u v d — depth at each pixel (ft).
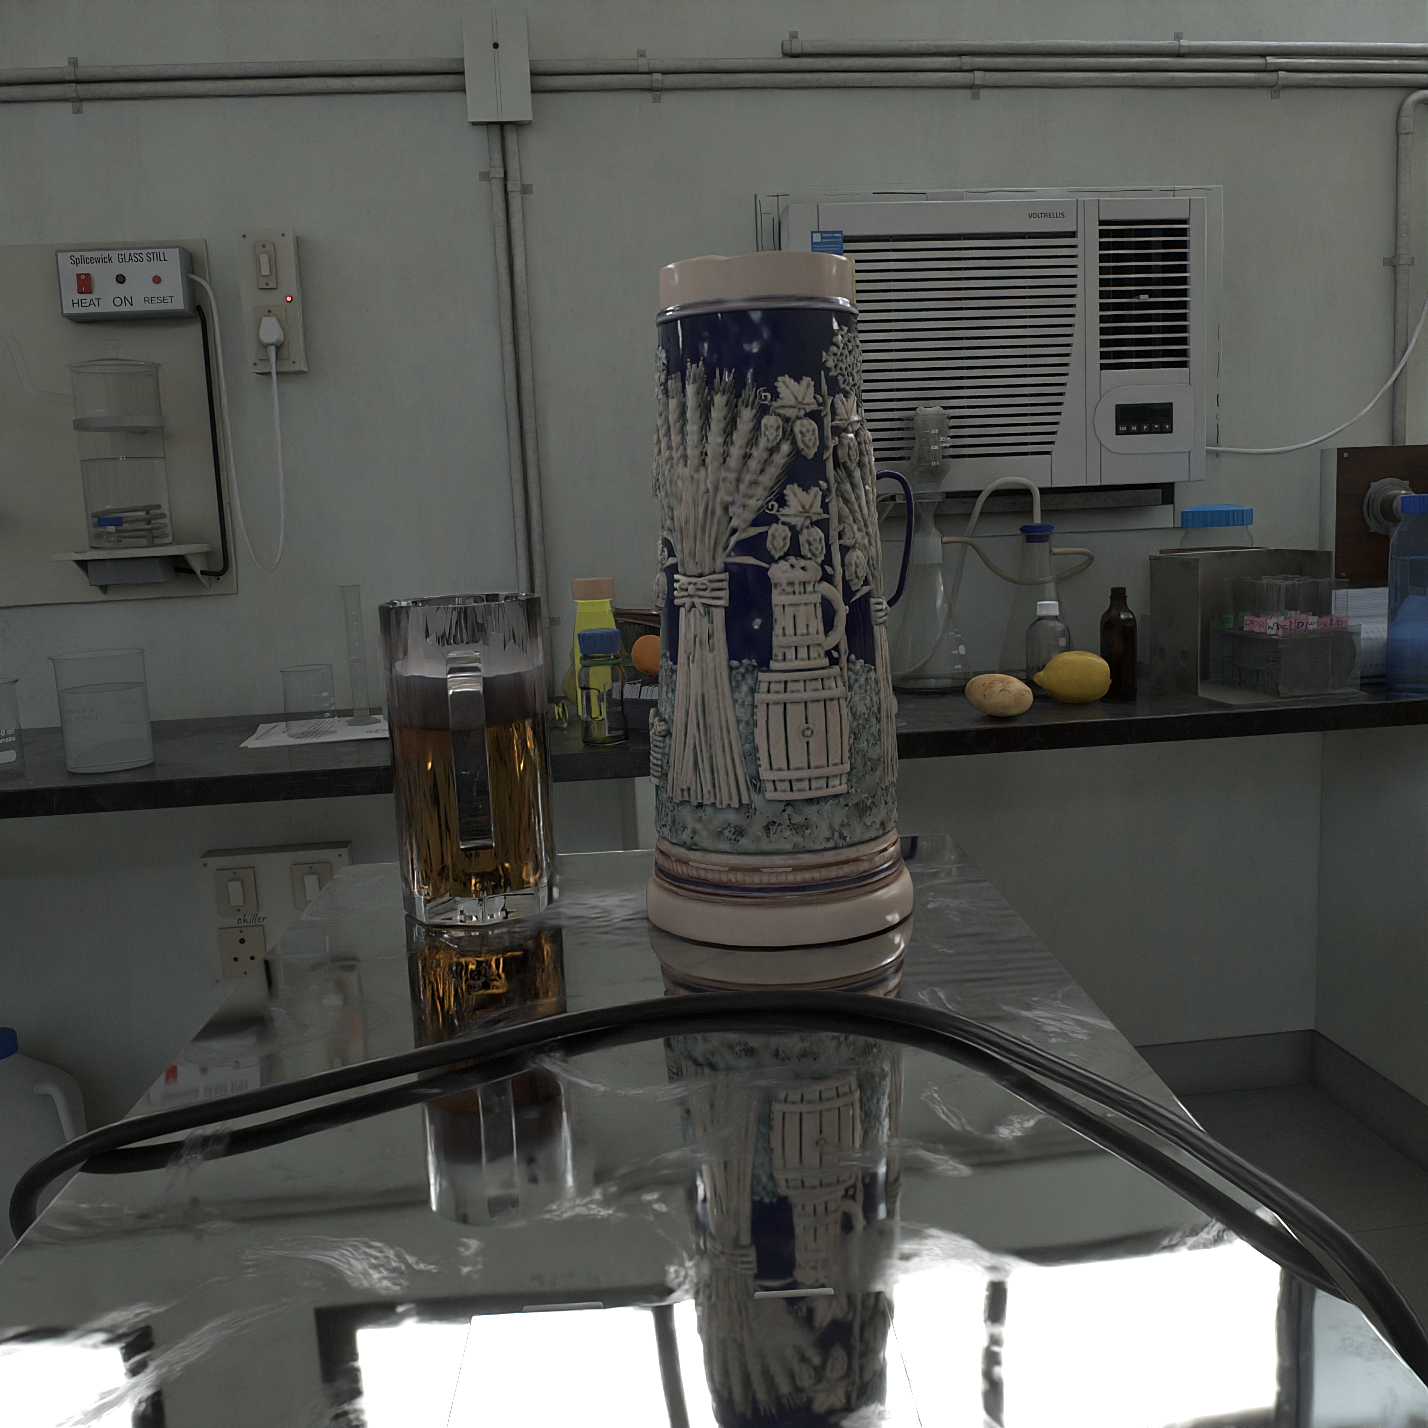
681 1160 1.696
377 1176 1.688
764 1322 1.318
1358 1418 1.165
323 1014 2.251
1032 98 7.095
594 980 2.358
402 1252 1.510
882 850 2.582
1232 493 7.533
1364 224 7.393
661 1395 1.215
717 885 2.516
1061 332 6.900
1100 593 7.532
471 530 7.102
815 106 6.980
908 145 7.061
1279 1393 1.204
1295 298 7.410
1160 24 7.112
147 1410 1.251
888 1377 1.226
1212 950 7.927
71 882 7.136
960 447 6.987
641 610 6.709
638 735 5.926
